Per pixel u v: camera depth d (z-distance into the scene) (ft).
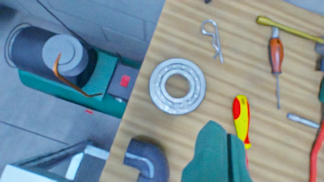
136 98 1.431
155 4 2.253
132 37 3.452
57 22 4.005
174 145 1.409
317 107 1.503
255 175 1.419
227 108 1.462
